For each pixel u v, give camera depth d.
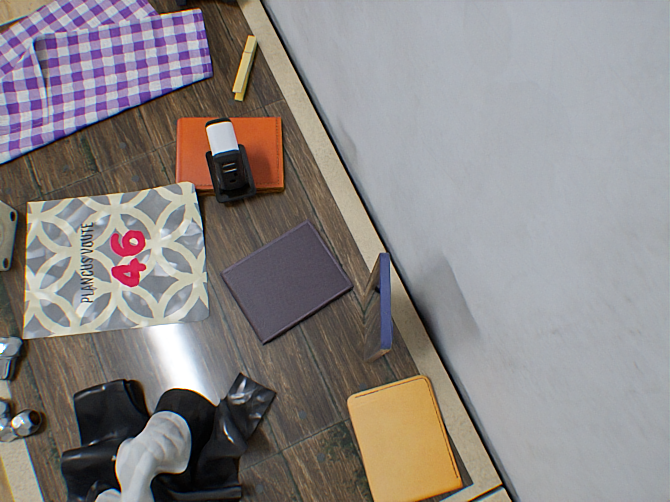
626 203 0.215
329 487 0.540
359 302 0.588
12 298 0.583
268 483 0.540
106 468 0.514
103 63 0.655
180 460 0.483
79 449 0.514
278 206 0.614
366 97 0.474
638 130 0.193
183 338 0.575
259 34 0.674
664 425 0.253
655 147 0.188
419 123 0.384
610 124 0.205
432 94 0.344
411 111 0.389
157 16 0.673
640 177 0.201
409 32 0.337
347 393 0.563
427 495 0.528
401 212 0.521
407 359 0.573
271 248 0.587
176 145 0.631
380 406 0.548
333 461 0.546
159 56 0.659
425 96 0.355
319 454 0.548
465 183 0.353
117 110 0.632
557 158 0.246
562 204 0.258
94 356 0.568
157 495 0.493
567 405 0.346
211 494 0.493
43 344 0.571
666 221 0.198
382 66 0.406
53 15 0.672
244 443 0.492
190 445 0.497
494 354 0.438
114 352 0.570
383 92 0.428
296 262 0.583
